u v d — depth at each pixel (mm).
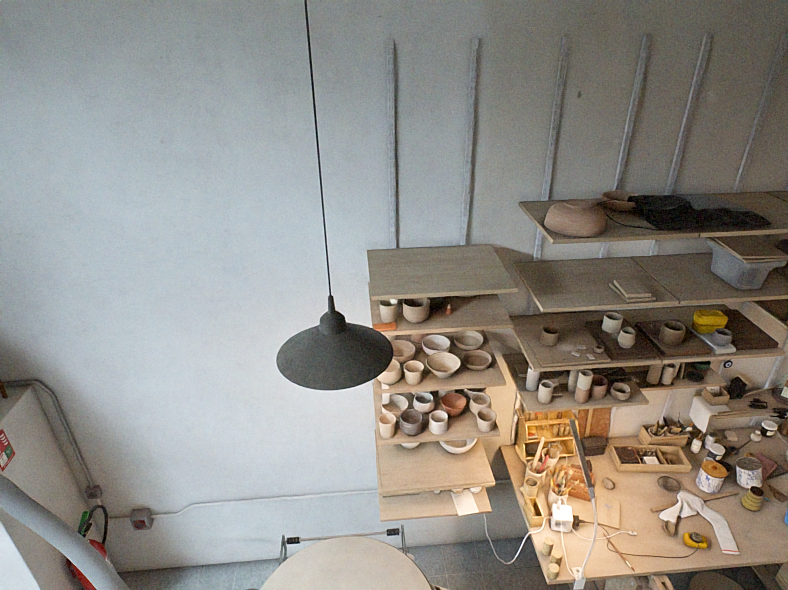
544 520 2581
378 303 2246
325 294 2453
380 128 2102
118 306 2391
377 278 2094
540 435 2913
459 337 2526
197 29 1877
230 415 2760
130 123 2012
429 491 2745
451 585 3200
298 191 2200
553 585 3192
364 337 1521
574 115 2143
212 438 2828
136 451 2826
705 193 2366
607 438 3074
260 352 2581
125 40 1874
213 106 2008
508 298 2551
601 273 2322
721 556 2415
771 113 2210
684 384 2665
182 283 2362
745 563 2388
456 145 2162
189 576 3272
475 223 2341
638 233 1960
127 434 2763
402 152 2157
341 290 2450
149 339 2490
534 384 2411
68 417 2675
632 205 2139
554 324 2507
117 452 2818
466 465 2625
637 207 2110
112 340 2476
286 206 2227
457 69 2018
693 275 2295
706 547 2439
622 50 2036
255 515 3156
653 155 2257
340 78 1998
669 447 2937
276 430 2839
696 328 2383
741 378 2947
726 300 2120
